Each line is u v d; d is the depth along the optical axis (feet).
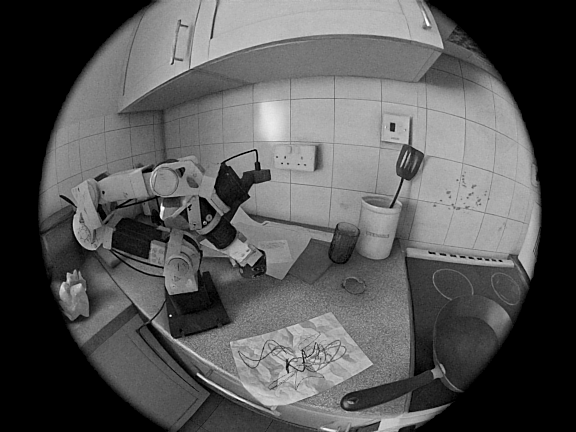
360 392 0.501
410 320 1.095
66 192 1.354
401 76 1.364
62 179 1.243
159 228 1.054
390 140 1.702
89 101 1.342
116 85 1.709
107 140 1.916
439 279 1.408
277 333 1.054
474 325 0.803
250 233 2.207
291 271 1.614
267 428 1.771
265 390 0.692
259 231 2.259
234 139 2.447
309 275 1.564
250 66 1.455
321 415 0.856
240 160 2.526
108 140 1.934
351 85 1.703
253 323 1.122
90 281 1.135
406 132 1.606
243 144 2.424
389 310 1.163
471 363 0.521
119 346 0.906
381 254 1.717
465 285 1.245
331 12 0.761
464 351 0.650
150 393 1.036
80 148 1.468
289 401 0.638
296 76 1.834
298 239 2.062
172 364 1.474
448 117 1.403
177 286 1.013
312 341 0.995
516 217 1.244
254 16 0.938
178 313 1.075
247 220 2.526
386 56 1.017
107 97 1.648
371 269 1.619
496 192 1.361
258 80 1.957
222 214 1.042
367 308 1.211
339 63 1.348
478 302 0.895
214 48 1.123
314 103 1.923
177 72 1.320
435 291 1.282
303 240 2.040
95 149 1.745
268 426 1.817
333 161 2.087
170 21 1.128
